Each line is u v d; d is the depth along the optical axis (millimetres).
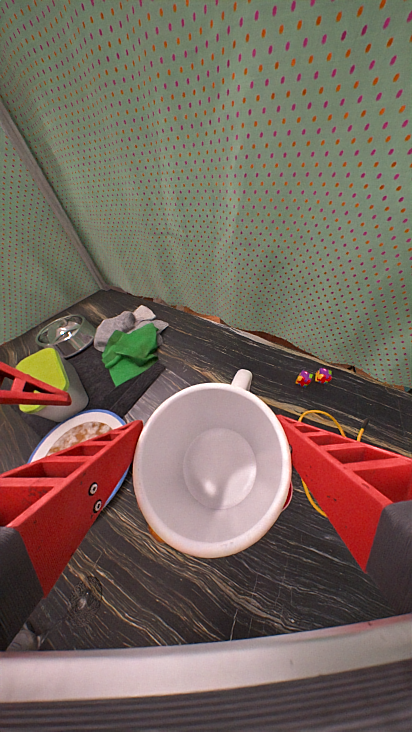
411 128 183
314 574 244
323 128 225
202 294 604
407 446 349
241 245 393
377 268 295
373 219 255
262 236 364
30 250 601
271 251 385
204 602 232
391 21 150
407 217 233
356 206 261
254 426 115
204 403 116
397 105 180
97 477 53
